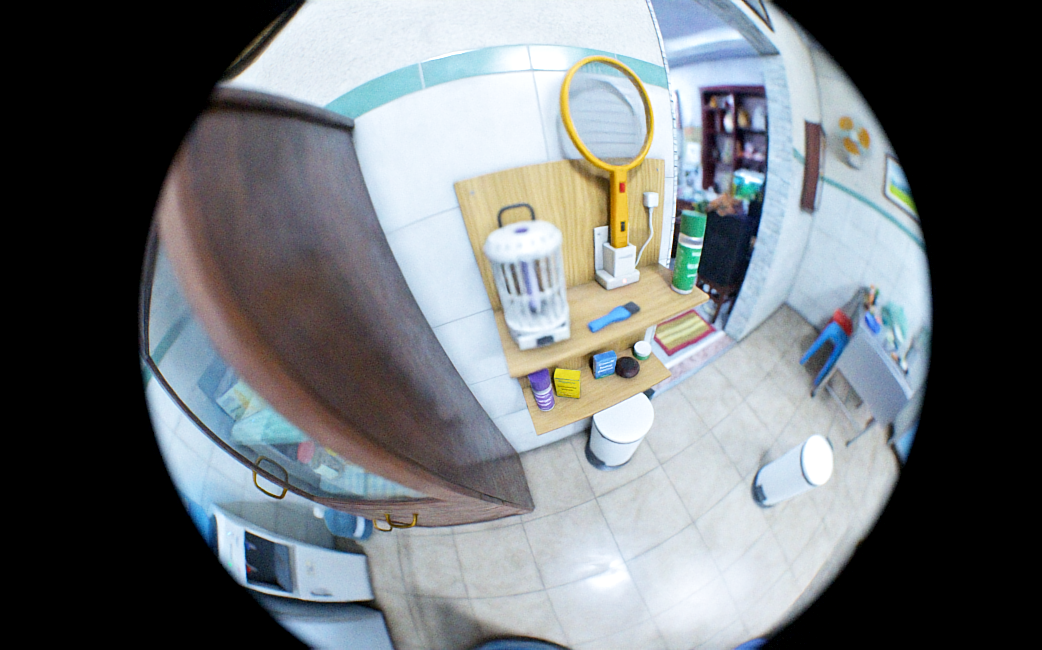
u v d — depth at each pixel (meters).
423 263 0.418
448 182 0.342
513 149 0.338
